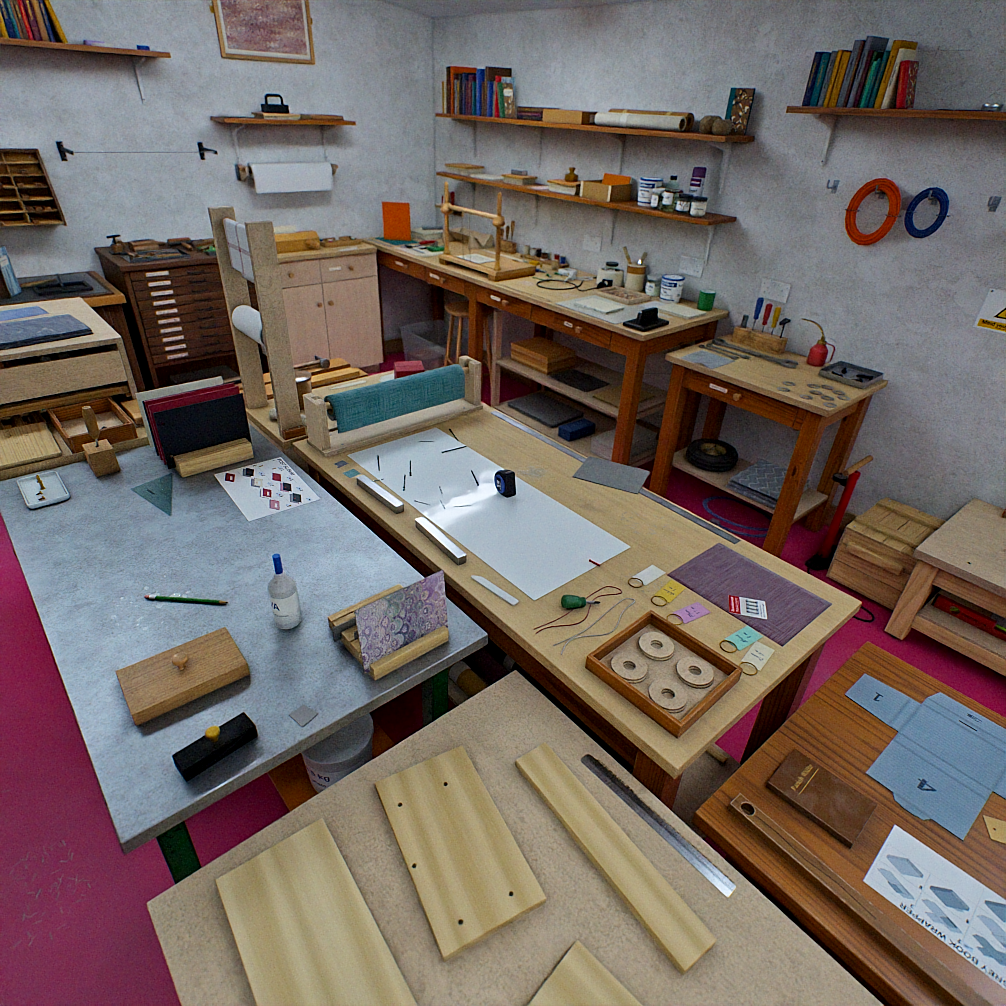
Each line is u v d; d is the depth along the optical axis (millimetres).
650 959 937
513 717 1284
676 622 1406
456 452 2030
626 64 3363
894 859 1077
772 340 3093
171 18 3458
